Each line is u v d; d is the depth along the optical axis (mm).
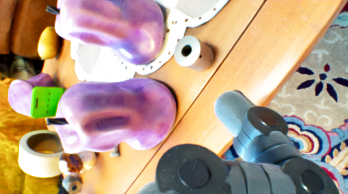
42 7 689
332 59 474
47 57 460
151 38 214
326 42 485
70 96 144
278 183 53
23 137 346
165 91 207
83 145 153
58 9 167
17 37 712
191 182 51
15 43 729
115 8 178
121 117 172
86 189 352
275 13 150
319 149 486
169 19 227
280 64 147
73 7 155
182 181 51
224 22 182
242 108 105
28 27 706
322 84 491
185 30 213
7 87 633
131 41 215
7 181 1069
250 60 163
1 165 994
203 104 193
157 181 51
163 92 206
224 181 52
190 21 206
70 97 143
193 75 203
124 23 191
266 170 58
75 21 160
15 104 399
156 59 237
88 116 142
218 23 186
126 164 271
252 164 60
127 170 269
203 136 191
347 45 447
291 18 141
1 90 626
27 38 737
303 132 519
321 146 483
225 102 112
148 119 195
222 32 183
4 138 720
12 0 602
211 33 191
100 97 156
